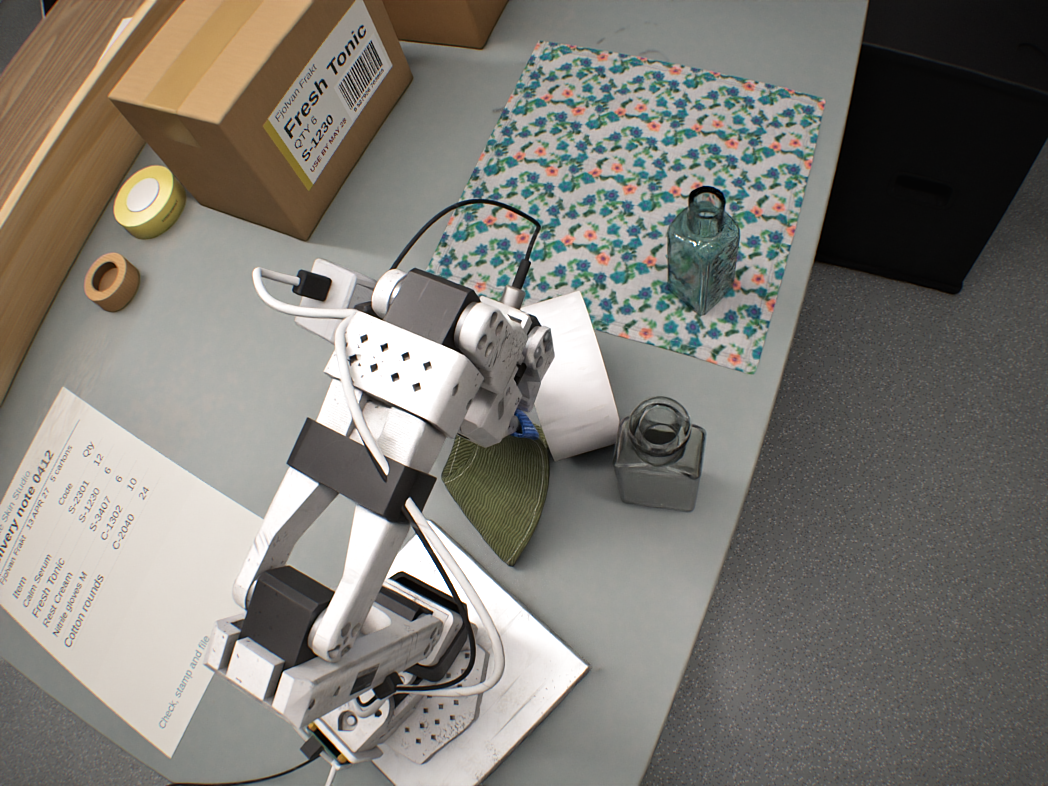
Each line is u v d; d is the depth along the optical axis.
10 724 1.488
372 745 0.469
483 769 0.500
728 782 1.265
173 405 0.658
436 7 0.704
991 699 1.225
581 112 0.697
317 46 0.597
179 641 0.581
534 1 0.763
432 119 0.723
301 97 0.606
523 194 0.674
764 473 1.454
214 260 0.706
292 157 0.628
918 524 1.369
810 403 1.486
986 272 1.518
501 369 0.350
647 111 0.687
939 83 1.019
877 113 1.132
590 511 0.571
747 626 1.360
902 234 1.400
